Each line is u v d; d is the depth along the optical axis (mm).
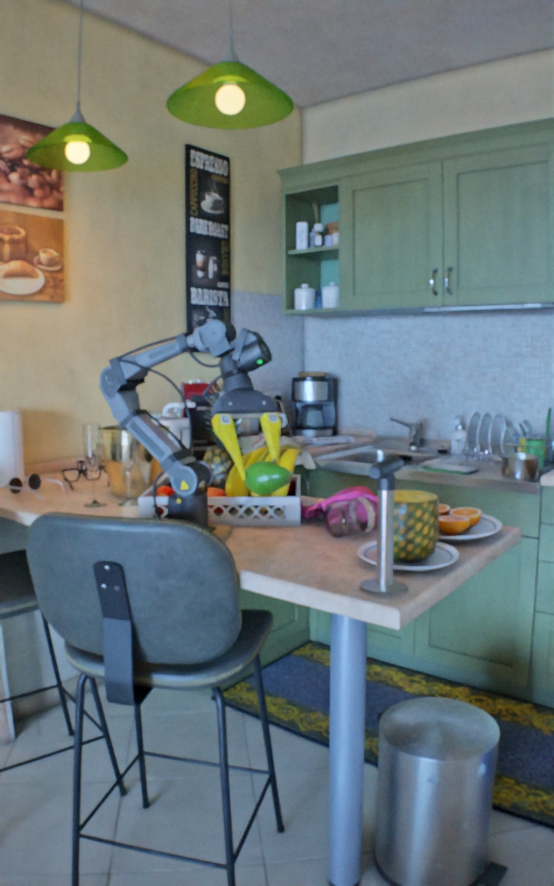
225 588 1199
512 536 1470
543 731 2151
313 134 3343
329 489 2761
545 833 1644
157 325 2681
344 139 3234
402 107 3022
